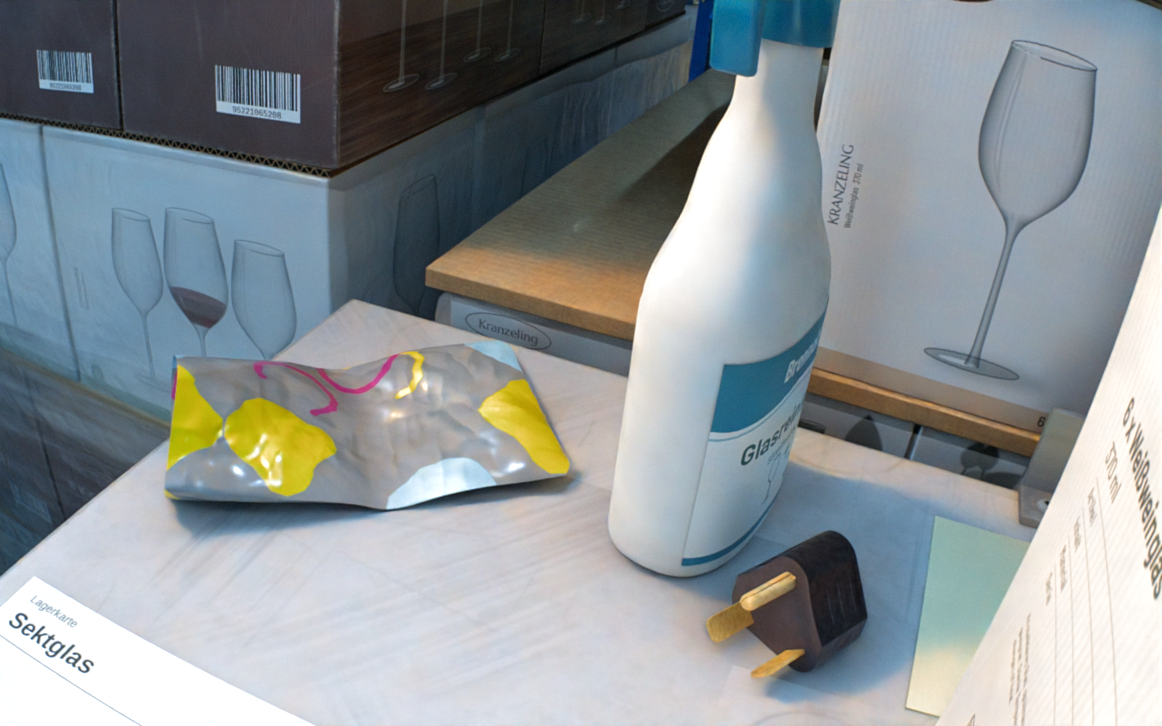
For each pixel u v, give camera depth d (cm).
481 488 38.9
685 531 33.4
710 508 32.9
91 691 27.0
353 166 56.0
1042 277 39.1
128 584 31.8
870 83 38.4
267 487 35.3
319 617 31.8
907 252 41.4
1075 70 34.1
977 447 44.5
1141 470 12.9
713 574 35.5
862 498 40.2
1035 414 42.3
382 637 31.4
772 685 30.8
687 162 72.0
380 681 29.7
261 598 32.2
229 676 28.9
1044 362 40.9
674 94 90.4
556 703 29.6
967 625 33.4
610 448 42.0
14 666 27.2
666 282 30.0
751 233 28.9
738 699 30.2
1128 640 11.1
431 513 37.2
